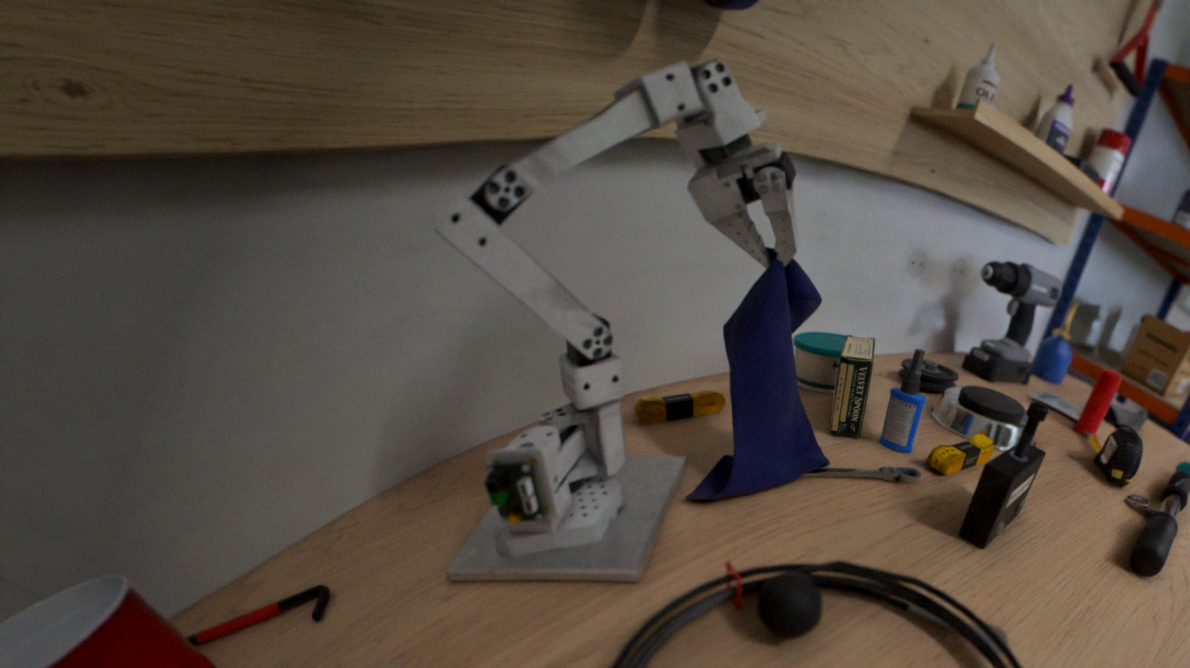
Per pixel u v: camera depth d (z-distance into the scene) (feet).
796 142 1.022
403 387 0.737
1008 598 1.169
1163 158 2.387
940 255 2.068
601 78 0.465
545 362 1.117
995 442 1.757
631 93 0.330
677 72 0.336
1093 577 1.345
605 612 0.836
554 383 1.200
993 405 1.742
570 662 0.747
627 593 0.880
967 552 1.250
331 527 0.706
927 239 1.920
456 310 0.732
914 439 1.642
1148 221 2.321
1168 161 2.456
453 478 0.961
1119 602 1.300
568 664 0.743
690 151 0.565
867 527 1.211
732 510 1.128
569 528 0.841
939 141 1.336
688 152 0.570
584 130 0.333
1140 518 1.744
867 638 0.968
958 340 2.752
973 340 2.860
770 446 1.205
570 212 0.787
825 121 1.000
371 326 0.536
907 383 1.362
